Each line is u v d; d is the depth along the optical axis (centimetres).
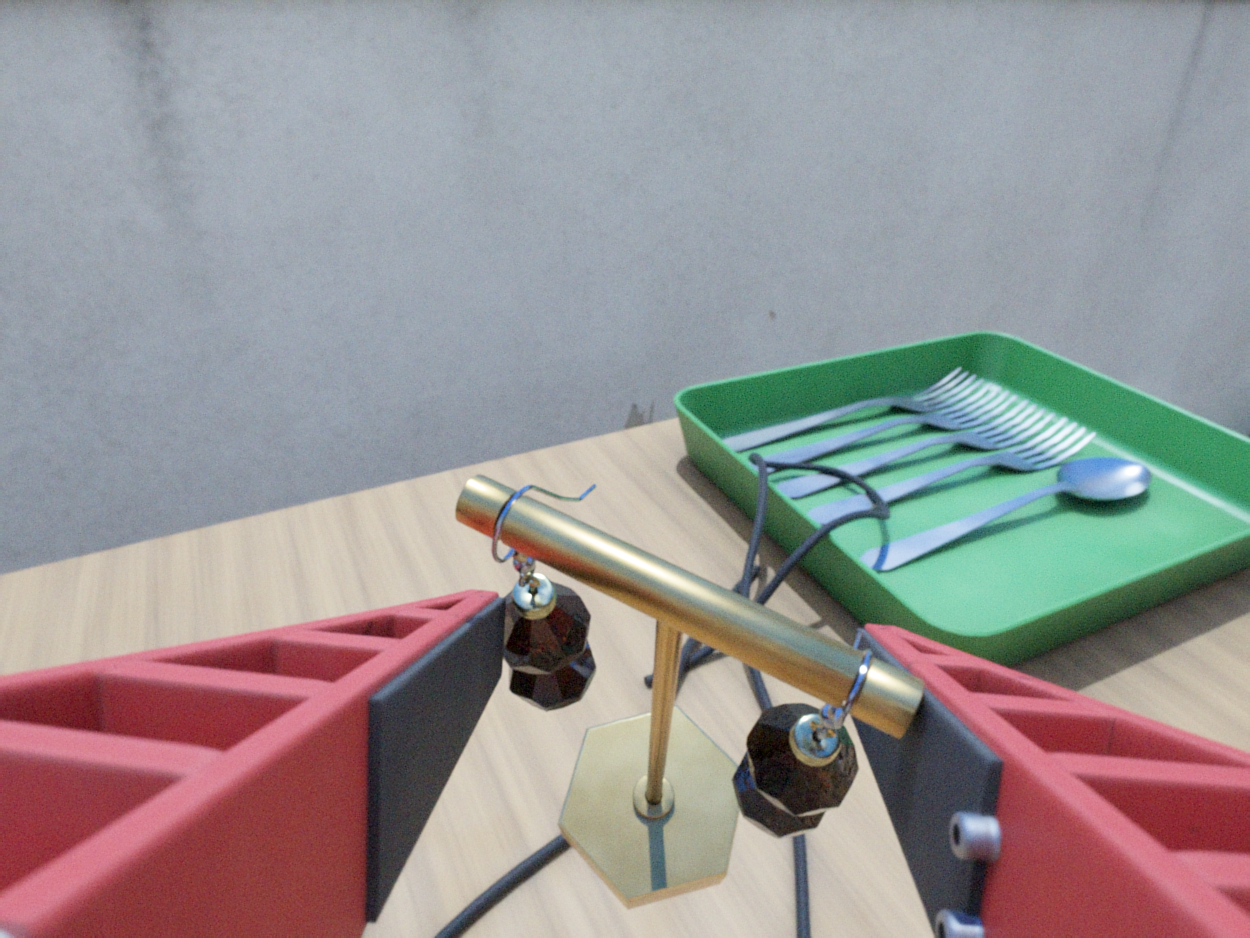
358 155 60.4
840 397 53.0
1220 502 43.6
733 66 70.2
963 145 86.0
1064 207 97.8
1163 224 108.3
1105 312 111.9
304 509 44.2
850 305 89.8
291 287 62.8
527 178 67.0
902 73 78.2
